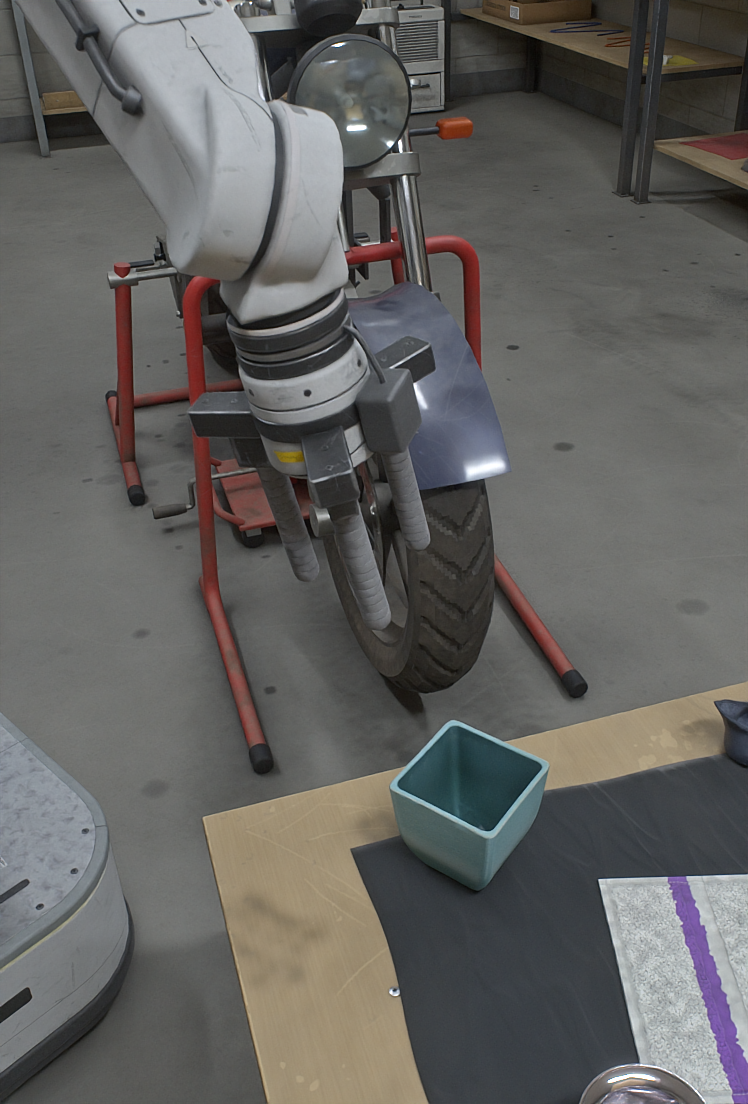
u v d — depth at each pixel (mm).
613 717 950
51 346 3148
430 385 1403
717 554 2132
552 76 5779
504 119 5416
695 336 3041
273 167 477
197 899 1481
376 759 1692
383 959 754
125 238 3990
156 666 1904
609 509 2287
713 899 779
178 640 1963
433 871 814
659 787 876
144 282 3580
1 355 3105
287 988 737
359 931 774
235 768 1687
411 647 1515
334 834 850
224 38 509
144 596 2082
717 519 2239
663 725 939
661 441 2530
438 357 1424
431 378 1408
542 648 1873
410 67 5428
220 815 871
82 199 4455
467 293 1817
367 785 892
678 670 1844
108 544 2242
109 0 488
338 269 526
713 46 4392
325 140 491
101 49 496
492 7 5341
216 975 1380
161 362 3021
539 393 2769
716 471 2404
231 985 1368
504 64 5898
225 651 1869
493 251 3718
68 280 3624
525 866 815
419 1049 695
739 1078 668
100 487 2443
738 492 2326
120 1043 1307
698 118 4586
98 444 2620
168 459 2543
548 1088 671
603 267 3544
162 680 1871
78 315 3349
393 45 1586
